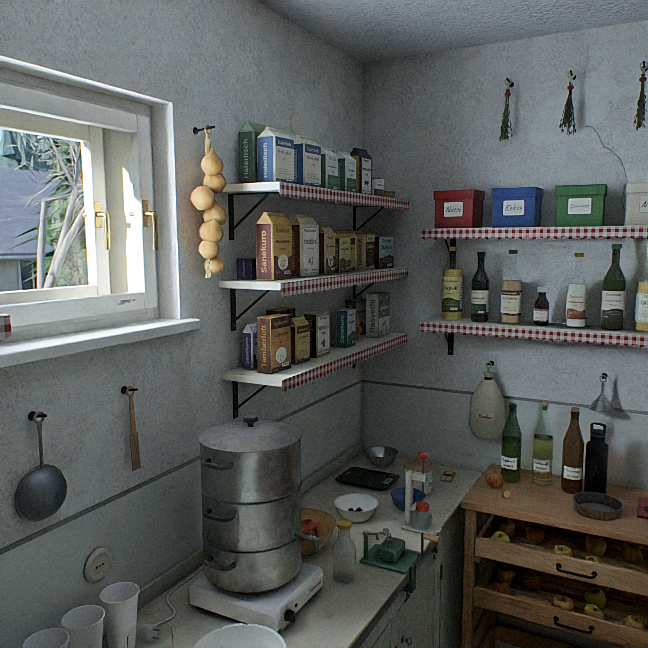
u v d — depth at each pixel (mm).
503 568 2393
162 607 1663
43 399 1369
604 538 2308
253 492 1526
